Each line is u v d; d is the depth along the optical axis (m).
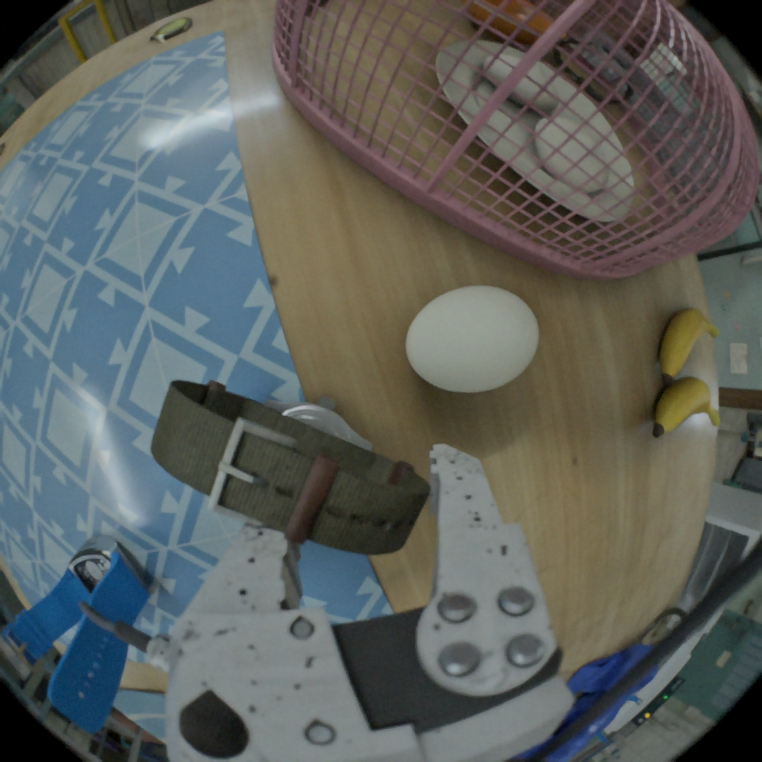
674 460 0.197
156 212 0.114
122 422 0.115
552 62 0.167
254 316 0.127
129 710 0.084
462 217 0.134
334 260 0.134
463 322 0.105
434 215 0.143
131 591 0.086
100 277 0.109
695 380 0.166
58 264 0.101
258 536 0.070
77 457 0.108
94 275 0.108
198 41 0.105
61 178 0.094
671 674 0.377
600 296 0.166
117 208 0.109
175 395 0.070
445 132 0.143
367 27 0.131
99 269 0.109
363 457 0.125
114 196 0.107
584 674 0.188
